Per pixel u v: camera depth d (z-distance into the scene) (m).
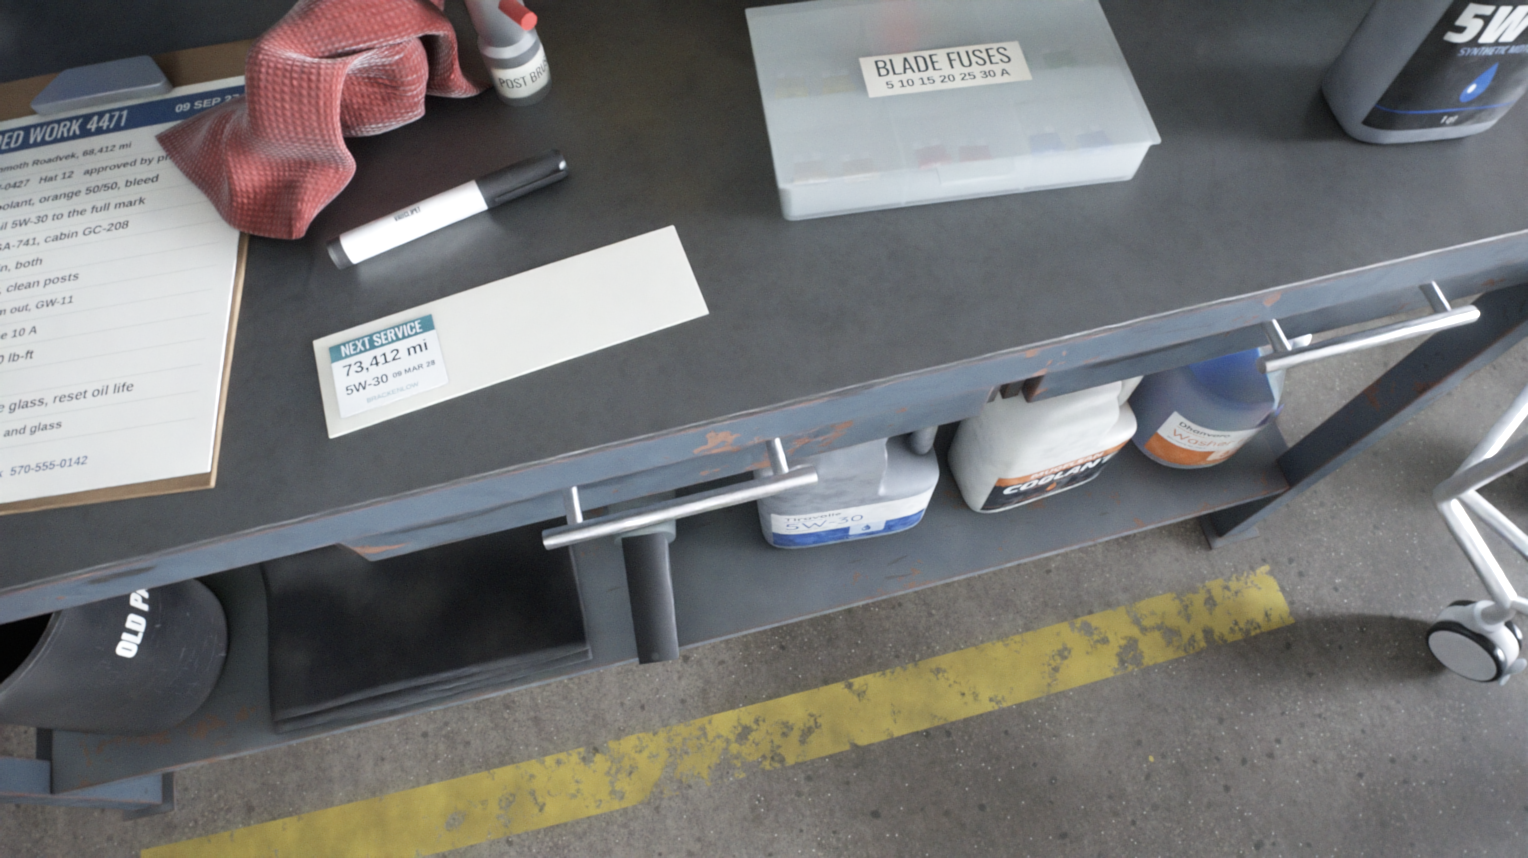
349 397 0.449
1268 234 0.477
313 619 1.058
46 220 0.502
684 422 0.441
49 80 0.552
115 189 0.509
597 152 0.512
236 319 0.471
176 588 0.985
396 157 0.515
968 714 1.219
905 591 1.077
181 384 0.453
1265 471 1.116
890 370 0.449
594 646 1.051
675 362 0.454
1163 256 0.473
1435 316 0.579
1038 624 1.266
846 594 1.068
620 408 0.445
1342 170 0.494
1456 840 1.127
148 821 1.184
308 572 1.074
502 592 1.070
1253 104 0.516
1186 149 0.502
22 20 0.583
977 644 1.258
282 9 0.573
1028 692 1.228
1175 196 0.489
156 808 1.187
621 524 0.537
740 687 1.243
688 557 1.092
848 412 0.475
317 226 0.497
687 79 0.533
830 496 0.926
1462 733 1.183
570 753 1.213
